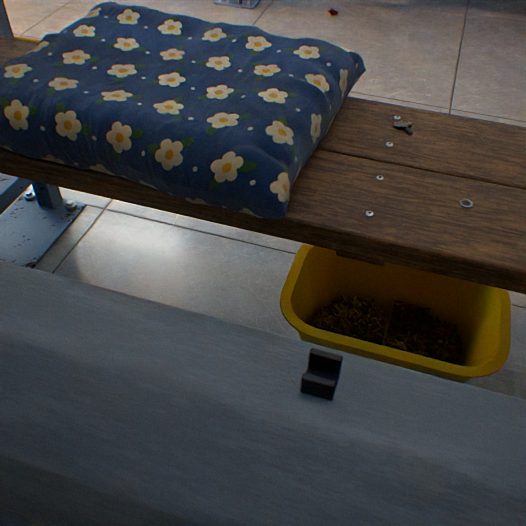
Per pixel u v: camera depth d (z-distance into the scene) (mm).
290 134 538
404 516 363
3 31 845
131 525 411
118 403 408
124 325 452
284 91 579
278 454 383
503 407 411
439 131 669
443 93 1423
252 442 387
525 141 657
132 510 400
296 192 582
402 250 535
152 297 931
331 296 897
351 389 414
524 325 903
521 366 847
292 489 377
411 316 841
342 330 826
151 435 399
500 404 413
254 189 508
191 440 394
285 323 897
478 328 807
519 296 946
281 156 521
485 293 801
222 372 418
